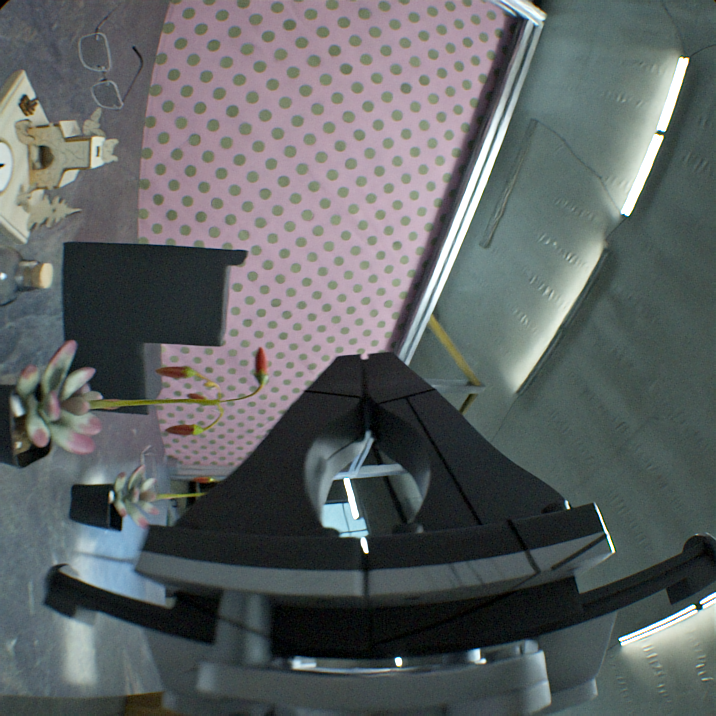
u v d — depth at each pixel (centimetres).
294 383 91.3
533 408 448.8
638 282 295.6
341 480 806.6
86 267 29.4
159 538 5.0
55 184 18.0
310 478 7.8
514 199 468.4
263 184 56.7
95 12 14.6
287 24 37.5
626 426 312.9
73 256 28.4
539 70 365.2
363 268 74.2
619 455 317.3
